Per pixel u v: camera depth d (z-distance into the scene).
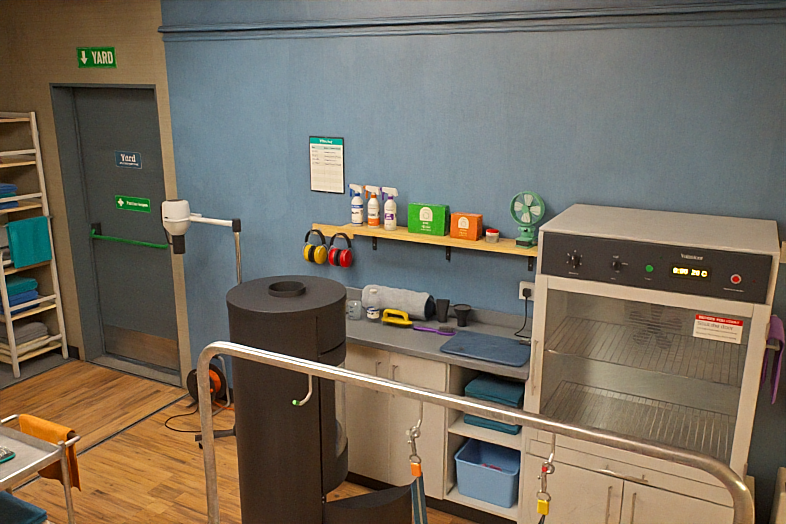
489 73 3.156
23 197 4.708
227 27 3.738
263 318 2.608
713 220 2.745
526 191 3.093
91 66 4.354
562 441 2.747
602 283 2.519
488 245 3.167
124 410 4.372
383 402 3.310
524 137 3.150
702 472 2.511
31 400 4.506
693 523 2.578
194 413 4.334
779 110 2.655
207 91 3.965
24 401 4.492
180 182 4.238
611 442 1.033
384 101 3.443
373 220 3.493
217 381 4.357
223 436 3.919
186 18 3.910
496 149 3.227
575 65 2.969
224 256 4.213
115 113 4.587
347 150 3.614
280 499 2.824
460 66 3.213
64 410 4.372
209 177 4.116
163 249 4.683
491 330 3.361
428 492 3.311
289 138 3.772
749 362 2.344
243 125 3.901
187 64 3.987
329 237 3.804
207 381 1.440
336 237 3.782
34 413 4.333
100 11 4.209
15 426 4.173
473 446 3.472
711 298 2.353
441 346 3.119
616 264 2.458
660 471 2.594
